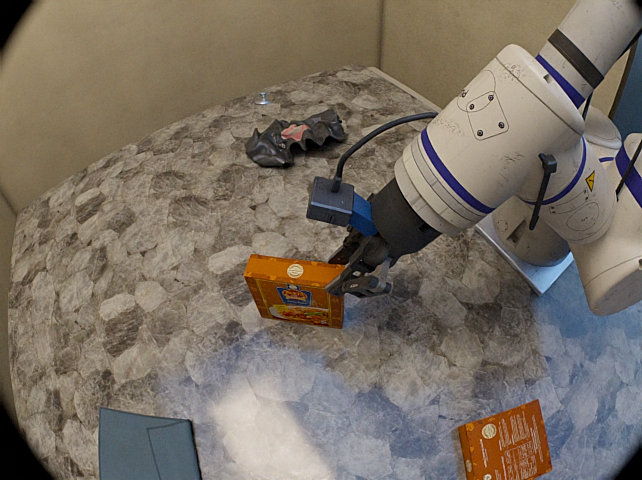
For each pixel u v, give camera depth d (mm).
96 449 366
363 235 403
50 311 529
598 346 472
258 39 1282
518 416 389
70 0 688
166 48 1086
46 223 693
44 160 1025
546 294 556
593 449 345
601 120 421
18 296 542
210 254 631
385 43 1583
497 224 629
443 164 270
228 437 419
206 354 505
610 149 377
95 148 1169
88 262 615
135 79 1095
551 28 790
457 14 1107
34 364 444
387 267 355
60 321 518
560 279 574
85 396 428
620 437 340
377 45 1614
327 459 402
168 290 579
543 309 537
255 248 639
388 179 752
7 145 847
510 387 453
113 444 380
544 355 480
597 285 327
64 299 552
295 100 978
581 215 278
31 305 532
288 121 905
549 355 479
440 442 409
